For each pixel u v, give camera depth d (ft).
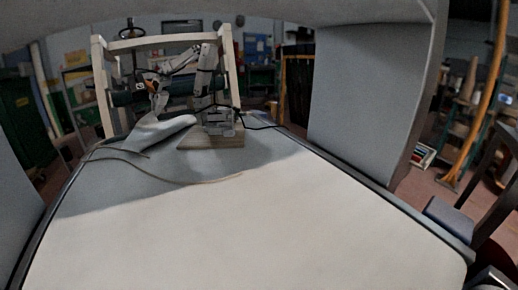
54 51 6.603
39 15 0.252
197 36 3.014
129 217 0.758
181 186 1.005
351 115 1.099
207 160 1.277
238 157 1.316
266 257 0.624
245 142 1.549
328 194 0.942
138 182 1.020
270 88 16.383
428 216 0.754
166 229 0.721
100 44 1.960
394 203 0.849
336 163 1.246
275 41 14.477
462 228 0.598
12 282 0.271
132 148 1.260
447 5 0.488
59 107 8.095
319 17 0.830
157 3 0.533
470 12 19.437
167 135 1.610
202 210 0.842
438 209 0.758
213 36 3.157
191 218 0.792
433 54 0.569
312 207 0.860
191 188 0.992
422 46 0.567
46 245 0.493
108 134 2.351
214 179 1.051
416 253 0.546
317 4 0.629
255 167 1.195
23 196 0.522
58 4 0.260
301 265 0.587
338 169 1.163
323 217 0.796
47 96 6.915
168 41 2.792
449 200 3.486
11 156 0.475
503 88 6.601
